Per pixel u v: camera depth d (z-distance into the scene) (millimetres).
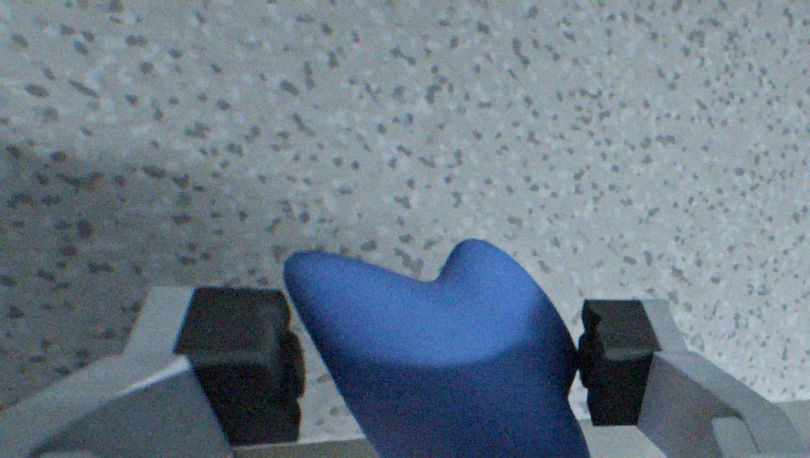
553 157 186
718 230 215
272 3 150
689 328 216
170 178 147
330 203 162
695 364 98
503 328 98
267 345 80
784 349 236
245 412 84
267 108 153
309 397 167
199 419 80
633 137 197
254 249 156
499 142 179
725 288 220
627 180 198
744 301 225
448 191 175
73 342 143
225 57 148
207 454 83
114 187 142
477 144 176
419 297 89
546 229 189
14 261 137
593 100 189
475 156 176
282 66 153
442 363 87
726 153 212
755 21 210
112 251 144
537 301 105
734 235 219
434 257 176
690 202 209
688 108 203
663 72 198
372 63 162
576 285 195
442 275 99
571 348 108
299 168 158
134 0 139
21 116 134
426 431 88
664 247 207
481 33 172
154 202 146
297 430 91
